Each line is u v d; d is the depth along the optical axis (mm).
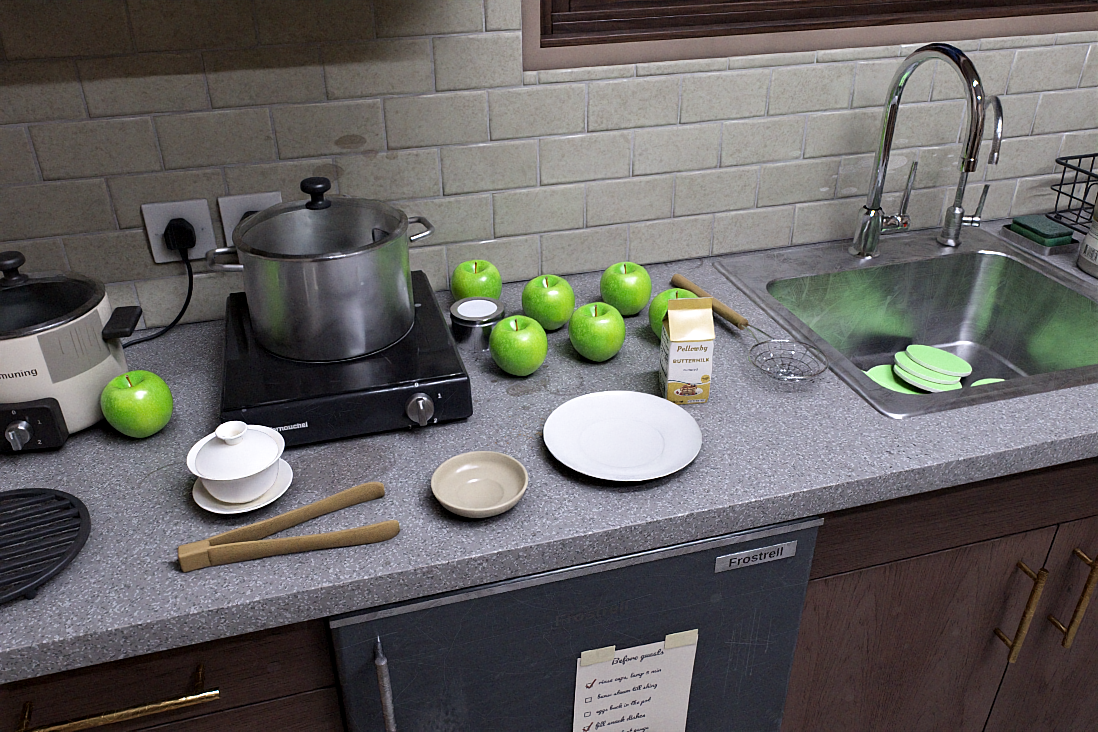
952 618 1222
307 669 939
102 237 1222
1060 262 1476
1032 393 1119
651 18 1332
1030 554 1199
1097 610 1316
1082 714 1460
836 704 1246
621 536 915
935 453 1012
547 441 1010
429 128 1272
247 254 1035
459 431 1063
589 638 978
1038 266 1457
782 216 1510
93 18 1093
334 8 1162
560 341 1257
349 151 1257
